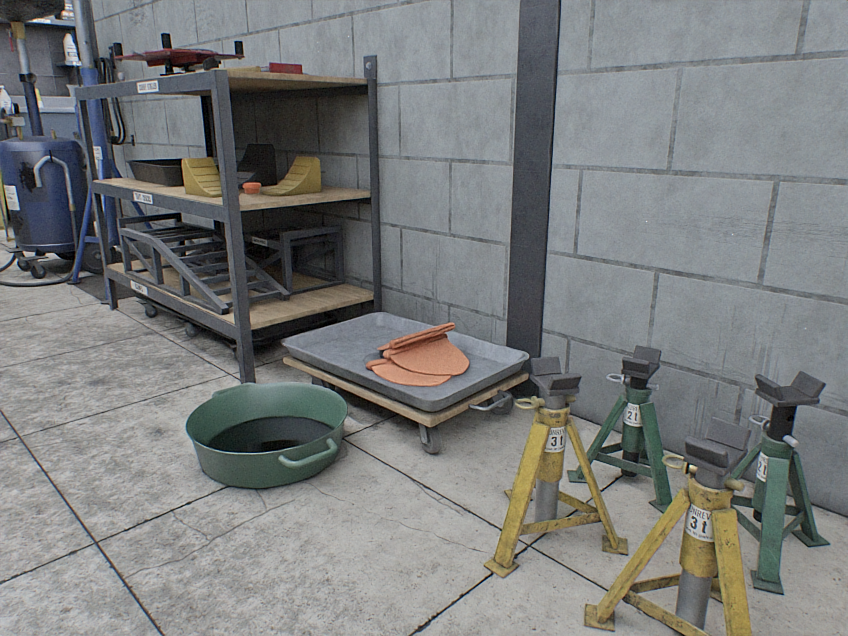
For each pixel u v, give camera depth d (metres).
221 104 1.668
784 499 1.101
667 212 1.415
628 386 1.347
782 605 1.051
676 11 1.309
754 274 1.309
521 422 1.694
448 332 1.887
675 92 1.346
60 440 1.606
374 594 1.079
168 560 1.165
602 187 1.518
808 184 1.203
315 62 2.219
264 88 2.224
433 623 1.016
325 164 2.306
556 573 1.128
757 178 1.265
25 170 3.119
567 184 1.586
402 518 1.286
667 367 1.496
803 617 1.026
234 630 1.004
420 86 1.879
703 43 1.284
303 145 2.381
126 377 2.003
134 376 2.010
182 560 1.164
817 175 1.189
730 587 0.869
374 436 1.621
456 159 1.838
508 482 1.413
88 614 1.037
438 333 1.764
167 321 2.566
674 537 1.224
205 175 2.024
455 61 1.762
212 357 2.171
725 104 1.279
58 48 5.228
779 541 1.096
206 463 1.398
